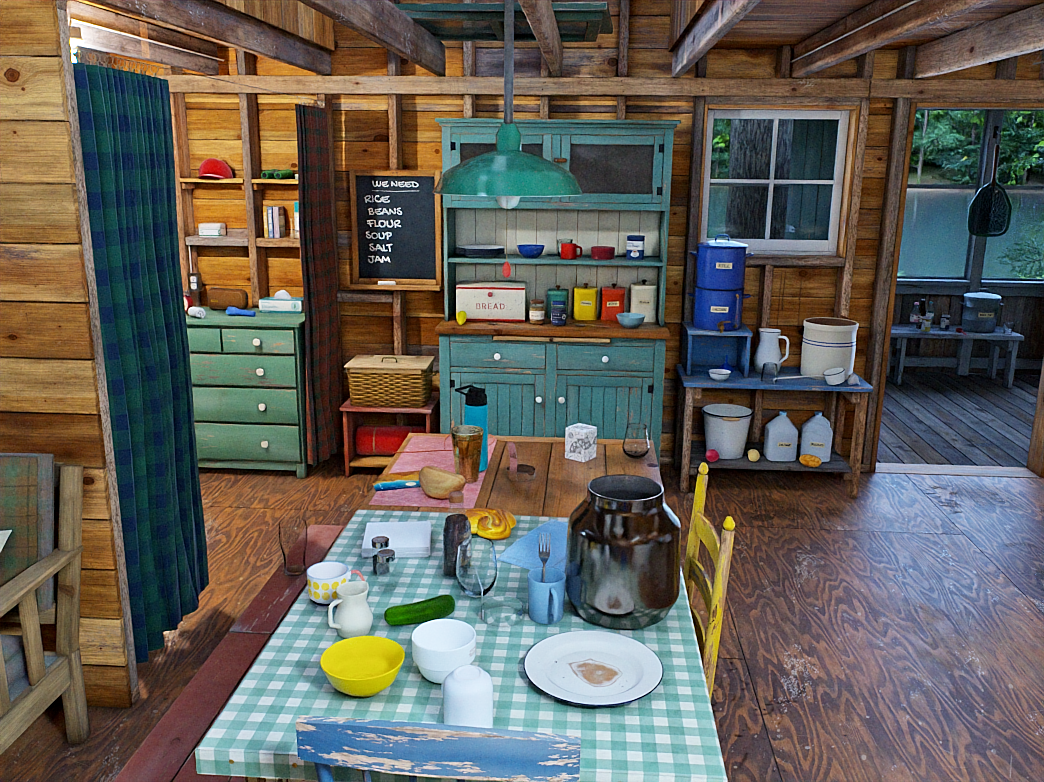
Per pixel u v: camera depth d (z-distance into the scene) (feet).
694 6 11.479
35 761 8.623
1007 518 14.811
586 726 5.153
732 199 27.025
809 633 11.126
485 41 16.021
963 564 13.090
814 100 15.412
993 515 14.931
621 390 15.325
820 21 12.603
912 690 9.948
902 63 15.352
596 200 15.079
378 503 8.435
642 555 5.996
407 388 15.900
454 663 5.443
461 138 14.988
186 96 16.624
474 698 4.964
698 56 12.249
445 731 4.433
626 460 9.732
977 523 14.591
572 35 14.912
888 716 9.476
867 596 12.091
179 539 10.486
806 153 18.554
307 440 16.013
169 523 10.179
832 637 11.038
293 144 16.697
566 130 14.840
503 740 4.420
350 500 15.260
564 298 16.063
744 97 15.480
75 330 8.475
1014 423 20.244
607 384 15.295
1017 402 22.030
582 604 6.193
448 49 16.099
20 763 8.593
